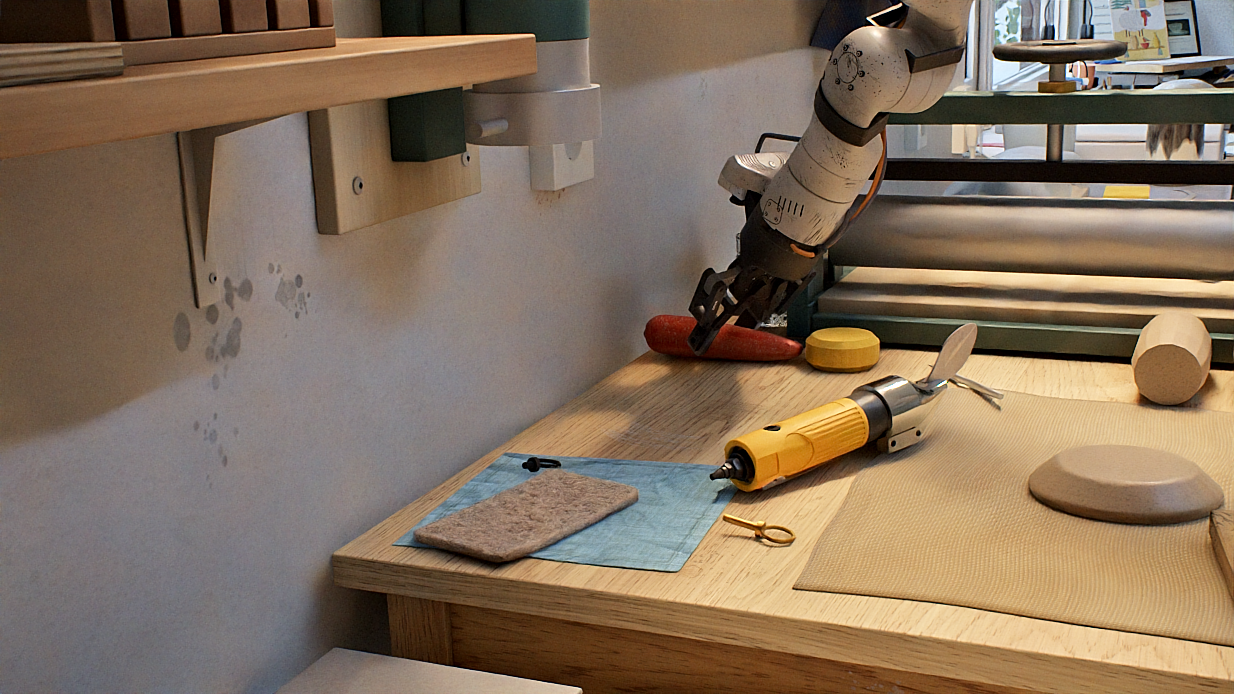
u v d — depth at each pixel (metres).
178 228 0.855
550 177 1.259
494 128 0.949
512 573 0.946
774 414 1.265
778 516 1.027
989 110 1.443
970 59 3.672
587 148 1.314
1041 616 0.852
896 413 1.128
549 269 1.314
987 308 1.440
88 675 0.812
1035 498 1.041
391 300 1.073
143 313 0.833
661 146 1.544
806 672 0.908
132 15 0.604
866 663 0.854
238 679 0.935
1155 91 1.389
